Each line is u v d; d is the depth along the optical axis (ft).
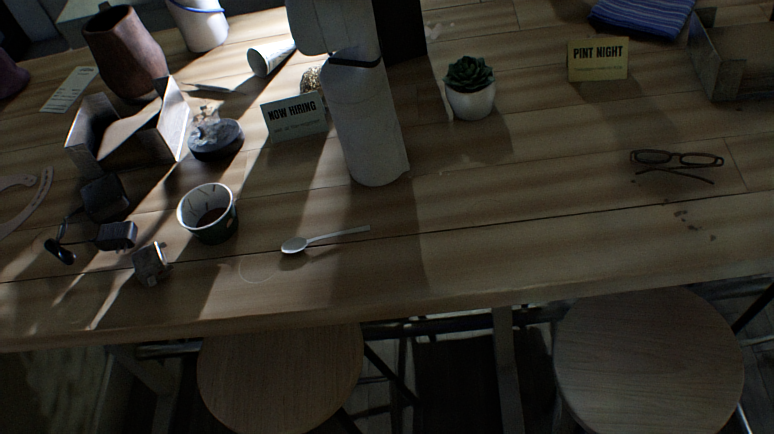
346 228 3.104
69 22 6.046
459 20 4.014
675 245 2.724
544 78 3.538
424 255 2.926
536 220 2.942
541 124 3.318
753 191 2.826
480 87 3.318
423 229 3.020
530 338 6.340
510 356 5.868
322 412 3.614
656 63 3.469
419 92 3.637
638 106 3.284
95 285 3.152
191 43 4.254
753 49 3.177
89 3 6.163
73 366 5.904
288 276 2.983
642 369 3.434
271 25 4.356
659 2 3.756
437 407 6.058
